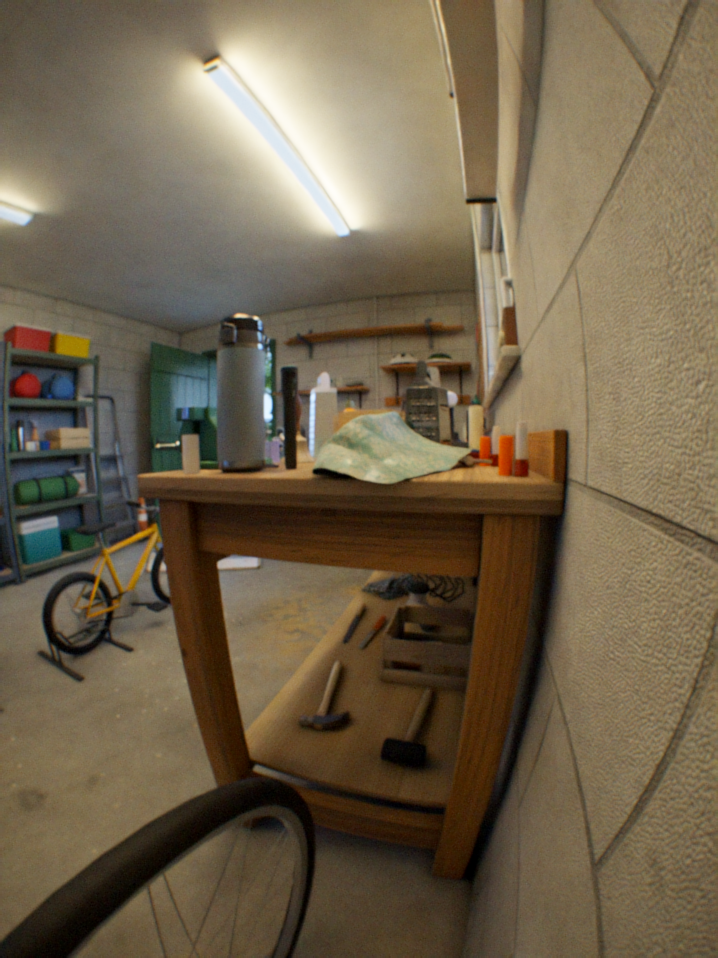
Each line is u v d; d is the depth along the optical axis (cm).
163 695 117.9
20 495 212.3
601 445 27.0
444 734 78.0
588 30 9.2
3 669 107.3
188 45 61.9
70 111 73.1
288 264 263.2
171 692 120.5
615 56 8.7
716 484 11.5
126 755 83.7
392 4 53.2
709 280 10.1
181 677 131.3
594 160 18.0
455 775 47.7
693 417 13.3
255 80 86.5
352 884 51.4
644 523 18.8
